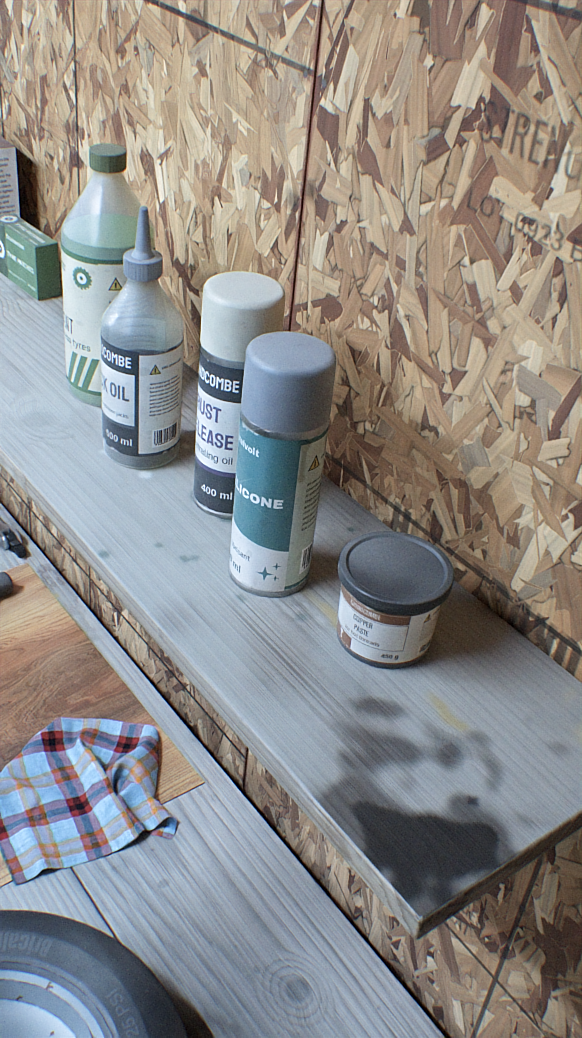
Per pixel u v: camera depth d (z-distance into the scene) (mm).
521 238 707
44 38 1166
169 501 917
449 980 1071
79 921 1062
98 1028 964
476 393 786
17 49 1227
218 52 917
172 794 1279
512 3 657
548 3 636
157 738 1336
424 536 887
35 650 1453
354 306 871
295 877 1204
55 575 1587
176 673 1401
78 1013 975
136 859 1204
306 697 744
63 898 1155
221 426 851
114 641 1485
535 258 703
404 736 723
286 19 832
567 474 737
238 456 778
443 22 705
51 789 1265
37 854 1183
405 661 772
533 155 679
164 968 1101
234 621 801
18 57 1232
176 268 1085
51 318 1174
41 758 1292
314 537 895
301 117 853
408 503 891
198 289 1062
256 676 756
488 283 743
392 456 890
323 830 674
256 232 952
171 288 1106
